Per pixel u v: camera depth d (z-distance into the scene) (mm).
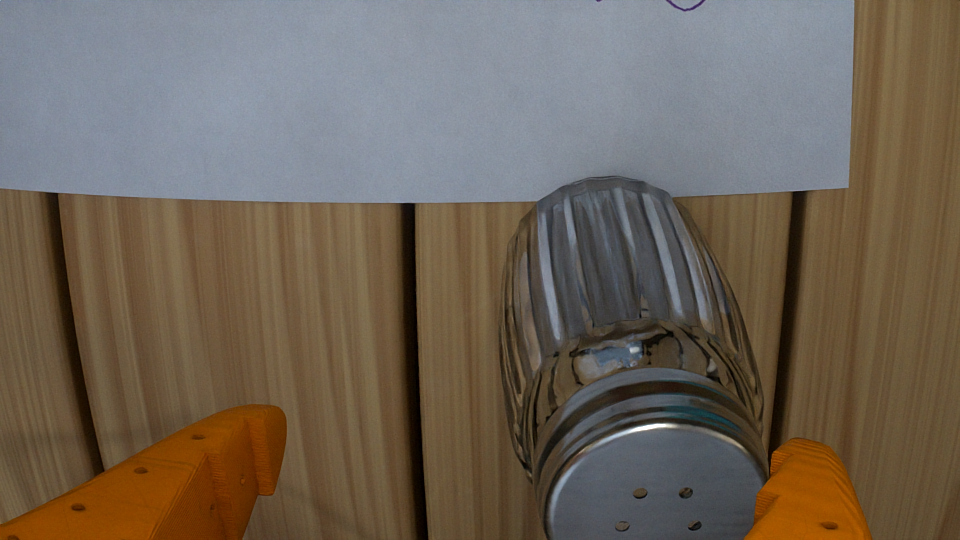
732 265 218
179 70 198
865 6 217
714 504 117
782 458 91
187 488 74
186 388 205
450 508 215
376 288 209
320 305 208
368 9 202
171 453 78
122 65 196
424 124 206
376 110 204
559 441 121
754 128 215
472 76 206
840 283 222
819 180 218
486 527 217
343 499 212
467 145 207
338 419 210
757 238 218
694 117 213
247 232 204
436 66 205
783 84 215
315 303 207
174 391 205
